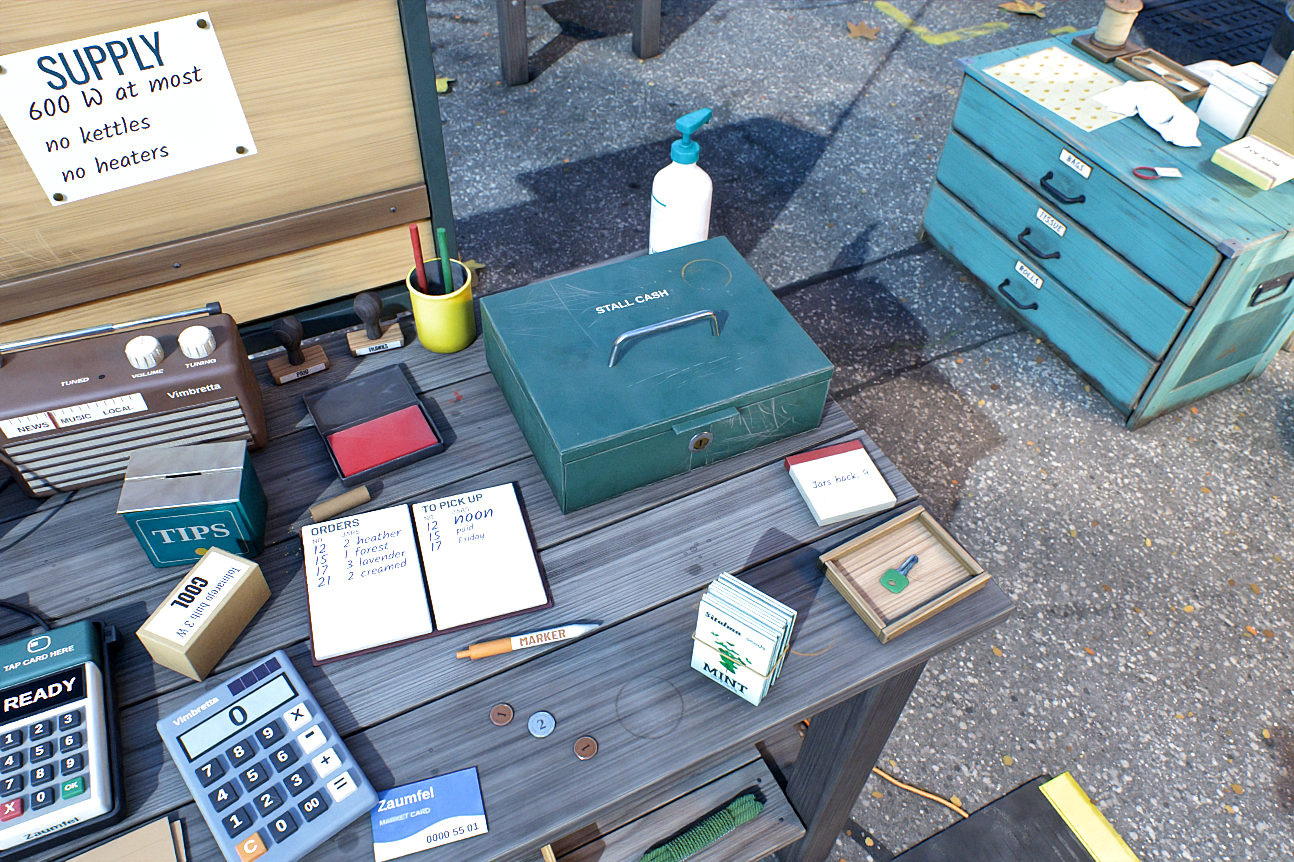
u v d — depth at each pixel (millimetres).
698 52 3225
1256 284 1895
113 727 781
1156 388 2019
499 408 1064
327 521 939
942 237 2441
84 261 1002
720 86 3076
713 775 1358
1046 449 2071
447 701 829
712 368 978
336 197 1085
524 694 836
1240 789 1578
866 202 2670
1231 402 2189
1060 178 2048
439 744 803
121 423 915
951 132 2297
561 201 2622
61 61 869
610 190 2665
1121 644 1754
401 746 801
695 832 1284
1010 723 1643
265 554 924
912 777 1573
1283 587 1851
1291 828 1539
